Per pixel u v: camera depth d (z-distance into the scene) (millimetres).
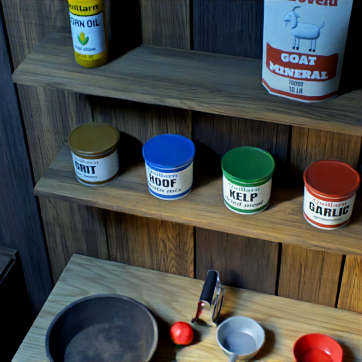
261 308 2052
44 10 1730
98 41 1584
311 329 1993
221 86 1554
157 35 1680
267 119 1487
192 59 1642
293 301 2069
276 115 1475
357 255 1639
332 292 2015
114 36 1716
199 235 2034
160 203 1763
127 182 1826
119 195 1789
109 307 2000
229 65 1619
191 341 1971
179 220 1734
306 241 1658
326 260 1949
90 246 2198
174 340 1932
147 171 1755
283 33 1440
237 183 1670
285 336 1977
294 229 1685
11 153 2049
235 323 1978
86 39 1574
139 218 2062
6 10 1761
